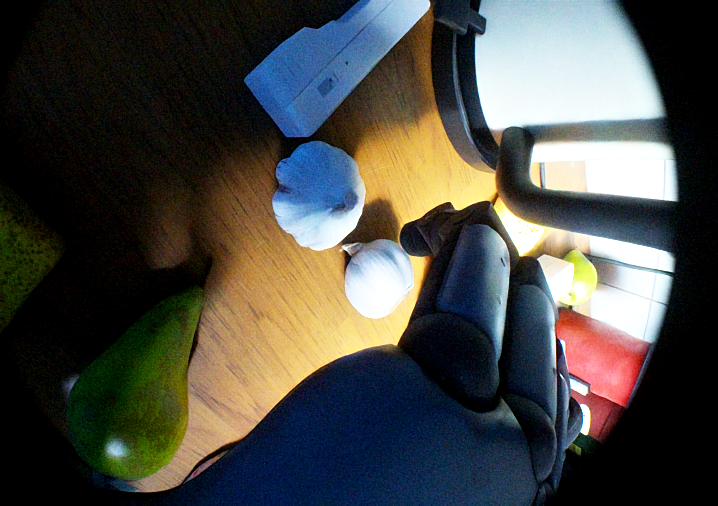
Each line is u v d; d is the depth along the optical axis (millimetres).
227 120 169
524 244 289
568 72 165
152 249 161
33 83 121
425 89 235
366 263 195
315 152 161
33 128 125
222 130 168
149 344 137
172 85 152
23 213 112
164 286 167
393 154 230
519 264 92
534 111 193
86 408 113
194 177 165
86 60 131
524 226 281
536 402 55
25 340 134
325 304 222
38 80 122
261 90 155
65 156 134
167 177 159
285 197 162
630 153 171
